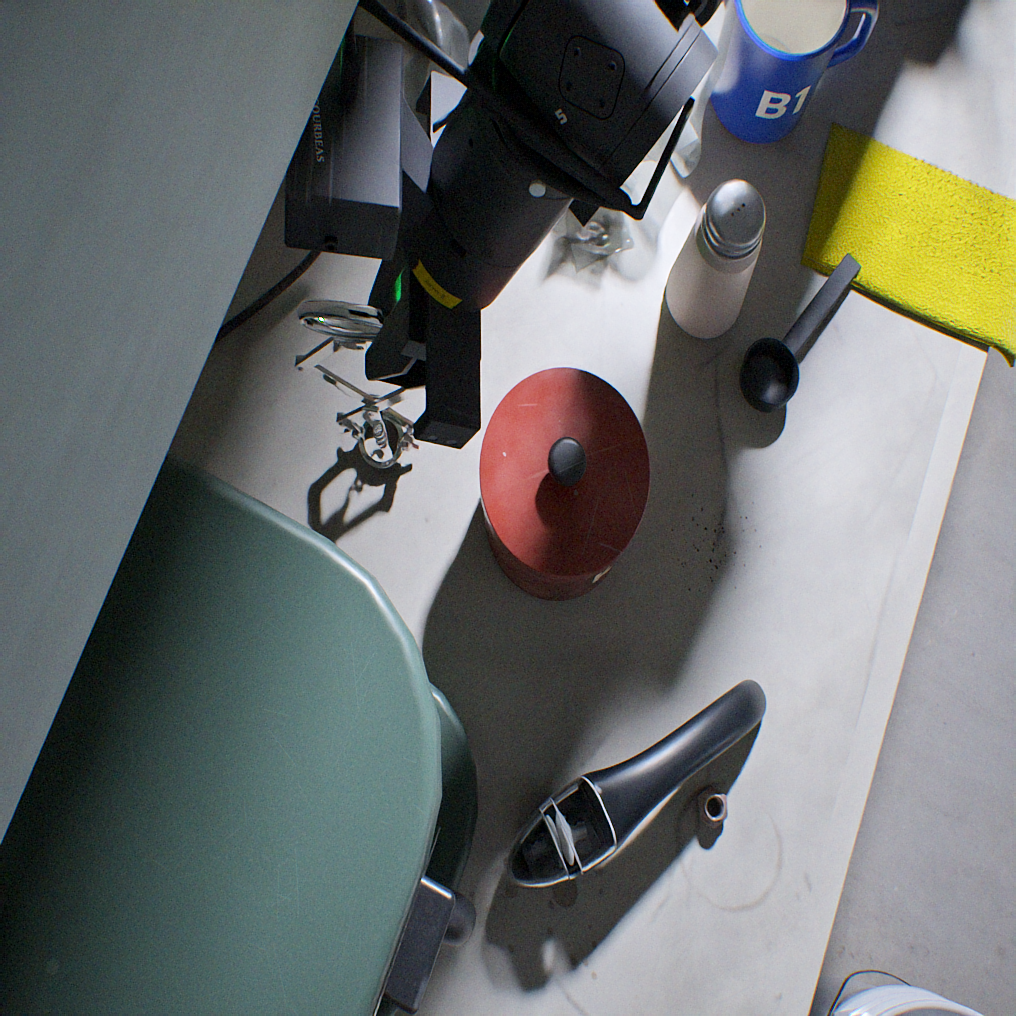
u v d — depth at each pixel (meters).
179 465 0.358
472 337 0.467
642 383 0.727
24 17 0.077
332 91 0.402
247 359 0.723
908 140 0.768
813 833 0.674
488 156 0.392
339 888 0.333
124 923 0.329
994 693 1.601
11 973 0.326
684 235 0.749
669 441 0.720
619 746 0.681
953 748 1.584
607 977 0.654
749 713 0.656
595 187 0.365
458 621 0.693
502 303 0.736
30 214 0.086
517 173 0.389
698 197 0.755
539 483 0.620
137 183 0.101
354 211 0.394
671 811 0.674
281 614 0.348
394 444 0.715
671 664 0.692
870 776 0.681
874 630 0.699
